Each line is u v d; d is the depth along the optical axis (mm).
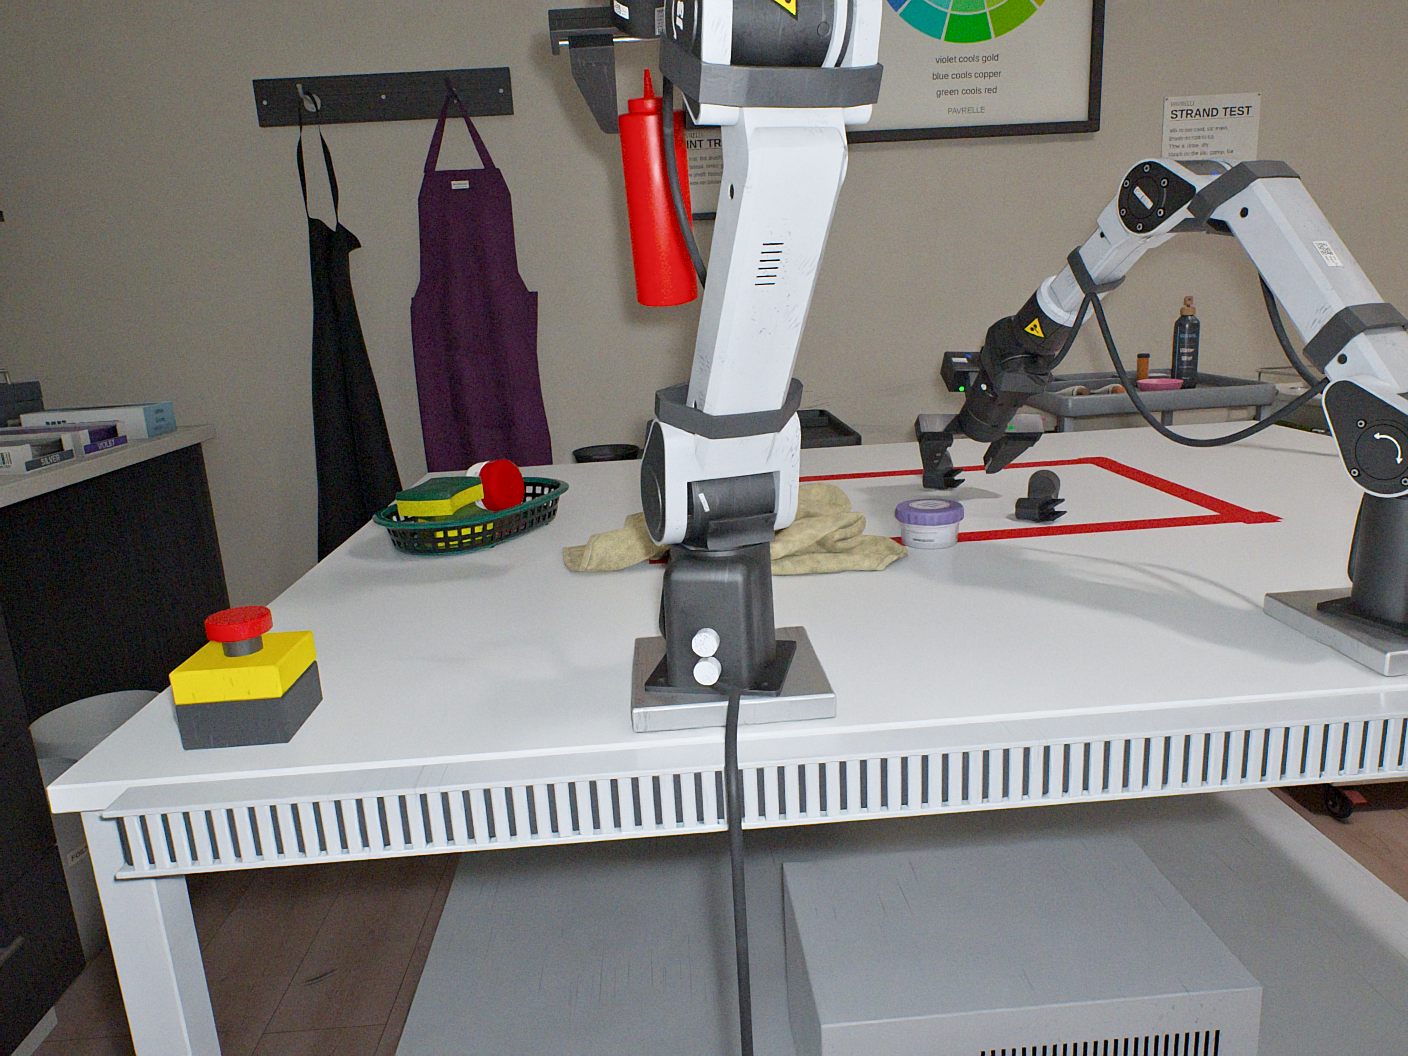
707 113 455
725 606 605
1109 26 2009
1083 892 1074
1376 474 652
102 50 1942
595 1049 1178
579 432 2161
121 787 586
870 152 2048
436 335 2064
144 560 2145
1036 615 779
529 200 2042
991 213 2087
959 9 1980
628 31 711
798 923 1048
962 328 2142
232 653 630
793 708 611
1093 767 586
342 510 2056
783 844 1587
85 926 1737
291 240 2041
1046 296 947
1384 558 667
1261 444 1438
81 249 2028
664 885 1496
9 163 1983
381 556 1078
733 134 469
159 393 2103
